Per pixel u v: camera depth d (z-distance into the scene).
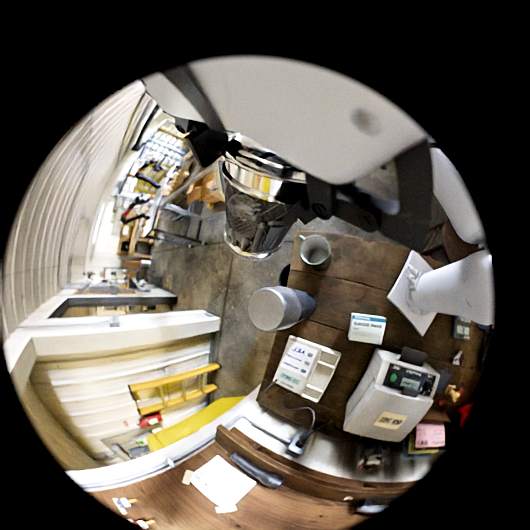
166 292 2.738
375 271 0.278
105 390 0.713
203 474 0.173
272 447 0.326
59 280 0.825
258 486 0.153
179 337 1.312
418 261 0.172
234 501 0.096
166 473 0.136
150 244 3.739
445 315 0.111
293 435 0.384
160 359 1.250
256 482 0.168
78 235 1.296
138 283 3.106
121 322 0.978
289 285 0.446
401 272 0.221
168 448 0.232
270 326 0.203
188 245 2.067
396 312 0.240
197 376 1.615
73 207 0.664
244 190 0.079
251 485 0.155
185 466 0.184
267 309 0.206
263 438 0.371
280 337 0.468
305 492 0.106
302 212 0.059
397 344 0.232
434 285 0.096
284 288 0.239
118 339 0.800
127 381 0.935
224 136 0.054
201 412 1.416
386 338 0.257
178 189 0.840
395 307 0.242
